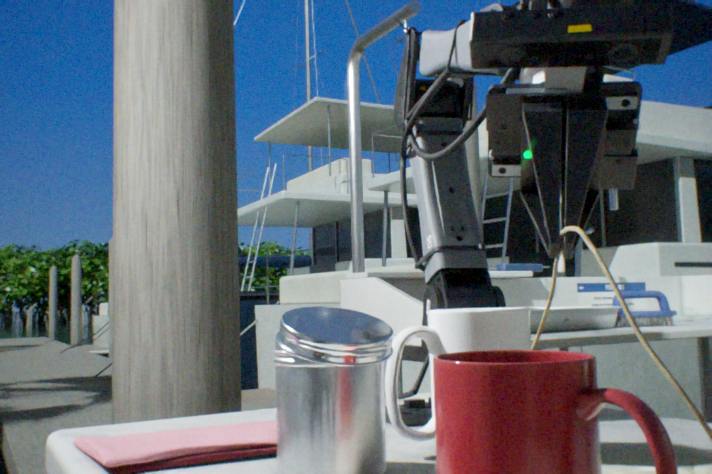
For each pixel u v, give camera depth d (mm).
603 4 497
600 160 475
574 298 2108
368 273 1683
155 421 793
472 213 802
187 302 1604
